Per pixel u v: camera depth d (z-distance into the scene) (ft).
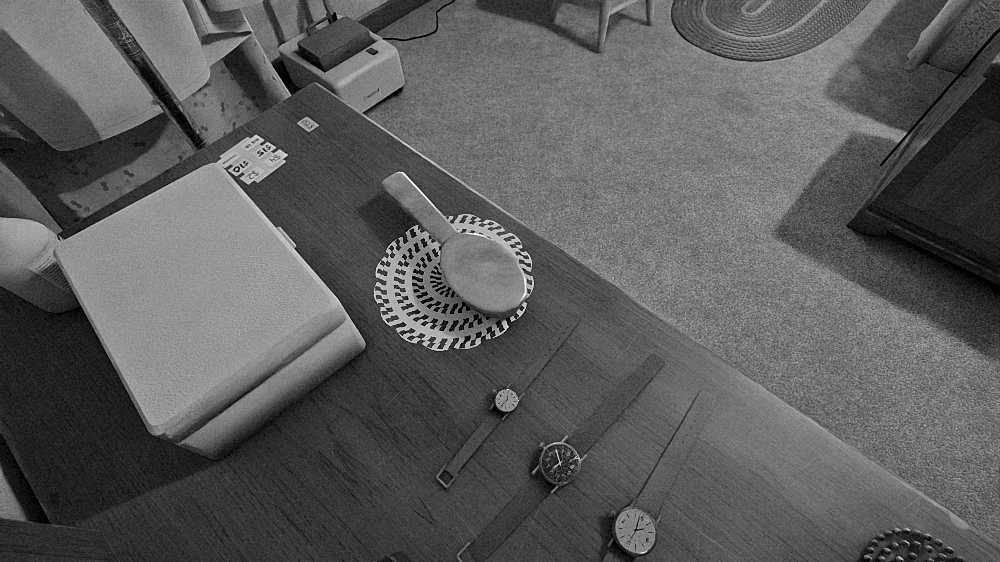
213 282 1.289
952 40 4.740
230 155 1.934
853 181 5.153
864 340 4.221
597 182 5.270
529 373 1.415
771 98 5.886
